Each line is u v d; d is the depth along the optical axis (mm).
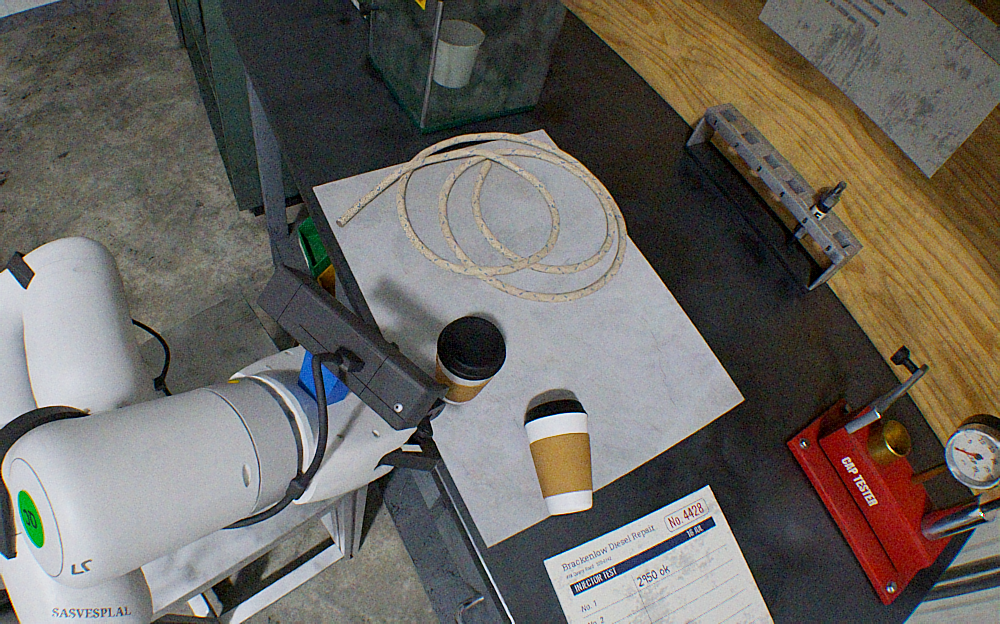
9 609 291
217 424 266
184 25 2126
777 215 812
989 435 402
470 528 537
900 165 596
